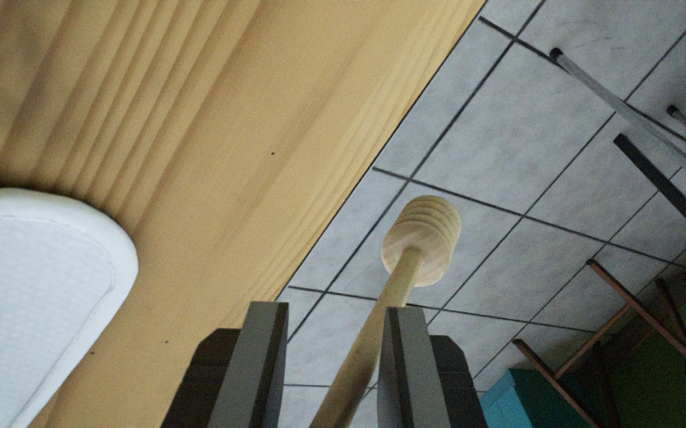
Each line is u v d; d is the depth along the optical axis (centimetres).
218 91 19.2
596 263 182.2
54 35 16.3
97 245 20.5
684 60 138.9
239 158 21.2
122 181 20.1
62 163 18.9
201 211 22.1
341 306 152.6
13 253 19.5
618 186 162.6
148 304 24.2
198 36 17.8
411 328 10.0
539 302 188.6
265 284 26.0
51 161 18.7
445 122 124.4
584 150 147.1
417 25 20.3
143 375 27.0
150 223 21.6
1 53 16.1
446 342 10.5
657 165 162.8
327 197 23.9
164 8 16.9
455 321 177.6
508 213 152.6
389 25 19.9
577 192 157.5
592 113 139.3
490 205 147.8
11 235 19.0
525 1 111.9
